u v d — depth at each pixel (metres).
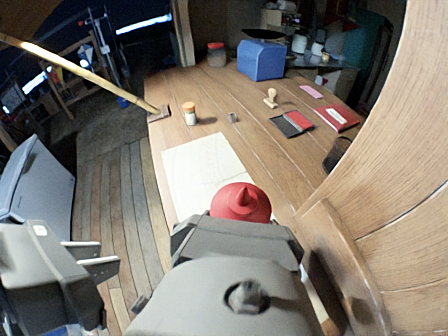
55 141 2.333
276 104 0.624
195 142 0.535
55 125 2.805
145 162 1.750
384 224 0.120
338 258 0.194
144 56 5.274
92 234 1.234
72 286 0.053
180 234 0.127
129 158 1.810
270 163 0.464
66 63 0.324
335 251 0.201
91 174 1.703
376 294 0.108
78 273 0.065
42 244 0.065
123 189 1.545
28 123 2.900
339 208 0.202
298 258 0.112
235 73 0.891
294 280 0.053
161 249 1.171
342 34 1.497
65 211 1.239
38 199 0.886
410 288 0.055
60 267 0.059
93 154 1.925
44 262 0.053
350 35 1.419
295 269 0.076
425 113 0.052
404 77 0.061
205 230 0.121
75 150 2.040
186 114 0.555
